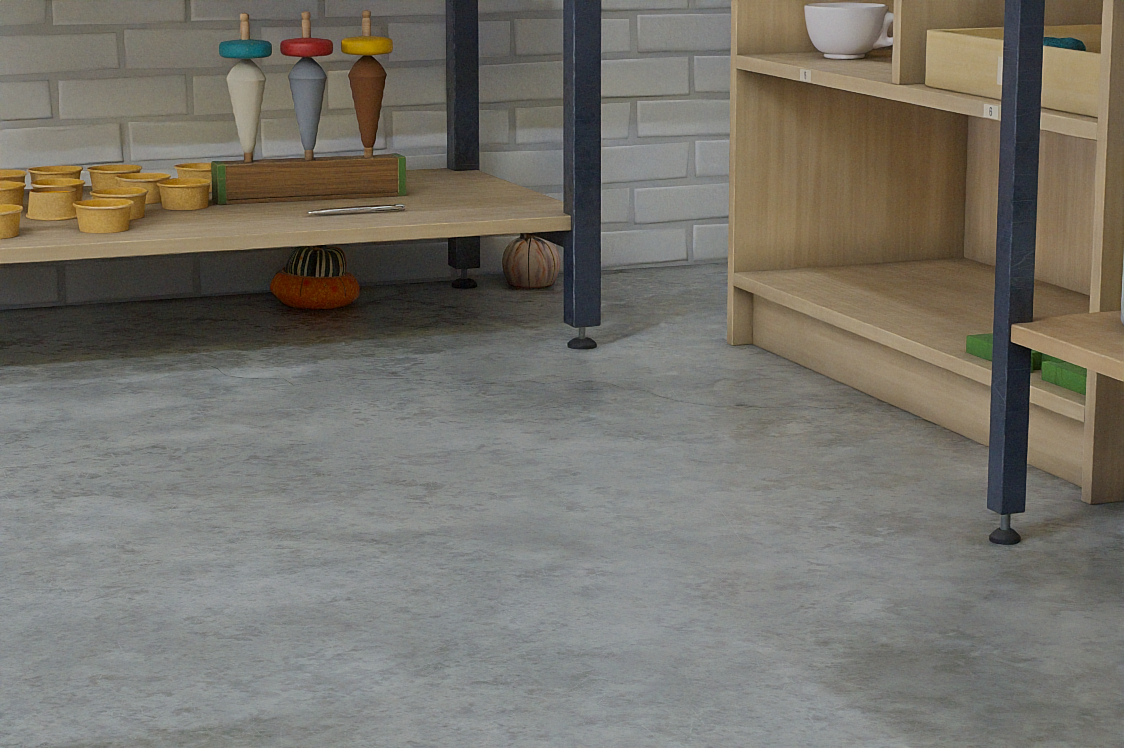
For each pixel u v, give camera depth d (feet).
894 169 11.241
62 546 8.007
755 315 11.109
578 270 10.973
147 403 10.022
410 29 12.443
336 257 12.004
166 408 9.934
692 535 8.119
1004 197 7.808
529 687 6.674
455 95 12.332
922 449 9.249
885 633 7.120
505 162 12.757
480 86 12.626
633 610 7.335
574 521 8.287
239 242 10.450
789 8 10.908
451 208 11.163
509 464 9.040
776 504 8.493
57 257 10.198
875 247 11.284
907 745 6.244
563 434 9.491
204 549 7.970
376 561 7.835
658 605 7.382
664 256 13.163
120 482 8.798
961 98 9.081
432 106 12.570
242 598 7.458
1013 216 7.778
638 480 8.812
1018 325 7.825
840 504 8.492
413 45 12.463
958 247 11.433
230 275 12.364
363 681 6.724
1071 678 6.737
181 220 10.830
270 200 11.347
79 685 6.696
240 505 8.493
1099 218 8.293
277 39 12.222
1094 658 6.900
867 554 7.901
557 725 6.389
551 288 12.548
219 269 12.338
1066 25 9.615
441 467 8.999
